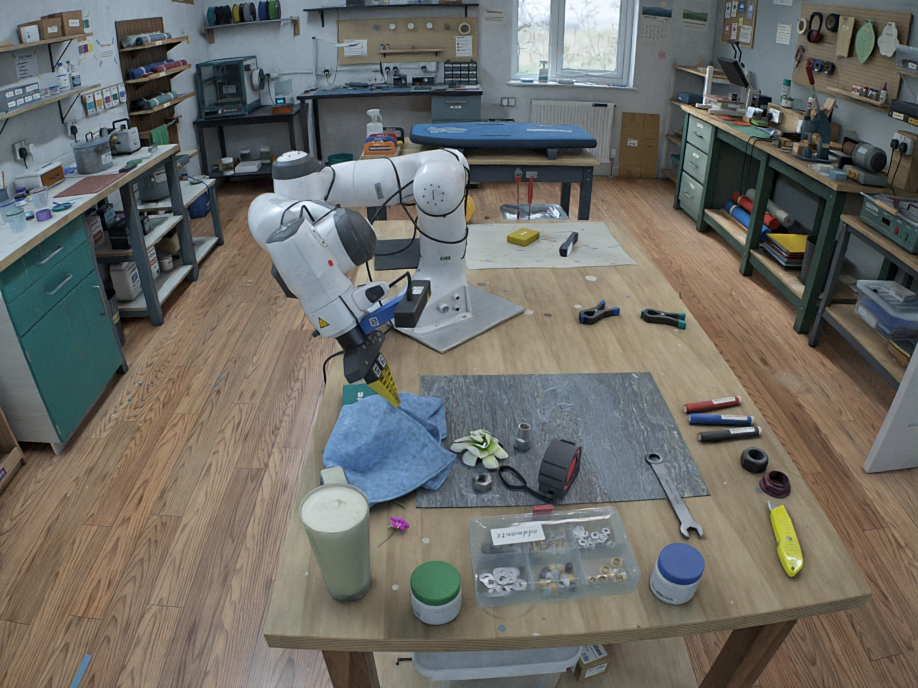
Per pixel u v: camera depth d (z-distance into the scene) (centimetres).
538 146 311.1
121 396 262.7
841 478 213.1
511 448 106.4
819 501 203.4
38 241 201.9
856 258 335.4
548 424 112.2
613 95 544.2
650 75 533.2
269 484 216.8
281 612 76.6
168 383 272.5
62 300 222.8
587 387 122.4
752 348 299.4
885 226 237.2
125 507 202.6
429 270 140.5
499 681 115.3
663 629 74.7
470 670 105.1
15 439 212.2
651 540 87.5
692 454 104.2
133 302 320.8
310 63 523.1
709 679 105.9
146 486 212.8
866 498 202.4
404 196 136.4
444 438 108.9
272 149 565.3
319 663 154.6
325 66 521.7
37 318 205.4
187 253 361.1
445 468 100.4
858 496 203.8
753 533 87.3
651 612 76.3
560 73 547.7
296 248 85.7
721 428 110.4
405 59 522.0
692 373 126.8
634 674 126.8
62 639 152.2
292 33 507.4
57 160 292.3
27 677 139.0
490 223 206.8
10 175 256.4
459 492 97.1
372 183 130.8
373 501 92.2
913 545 179.8
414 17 501.8
